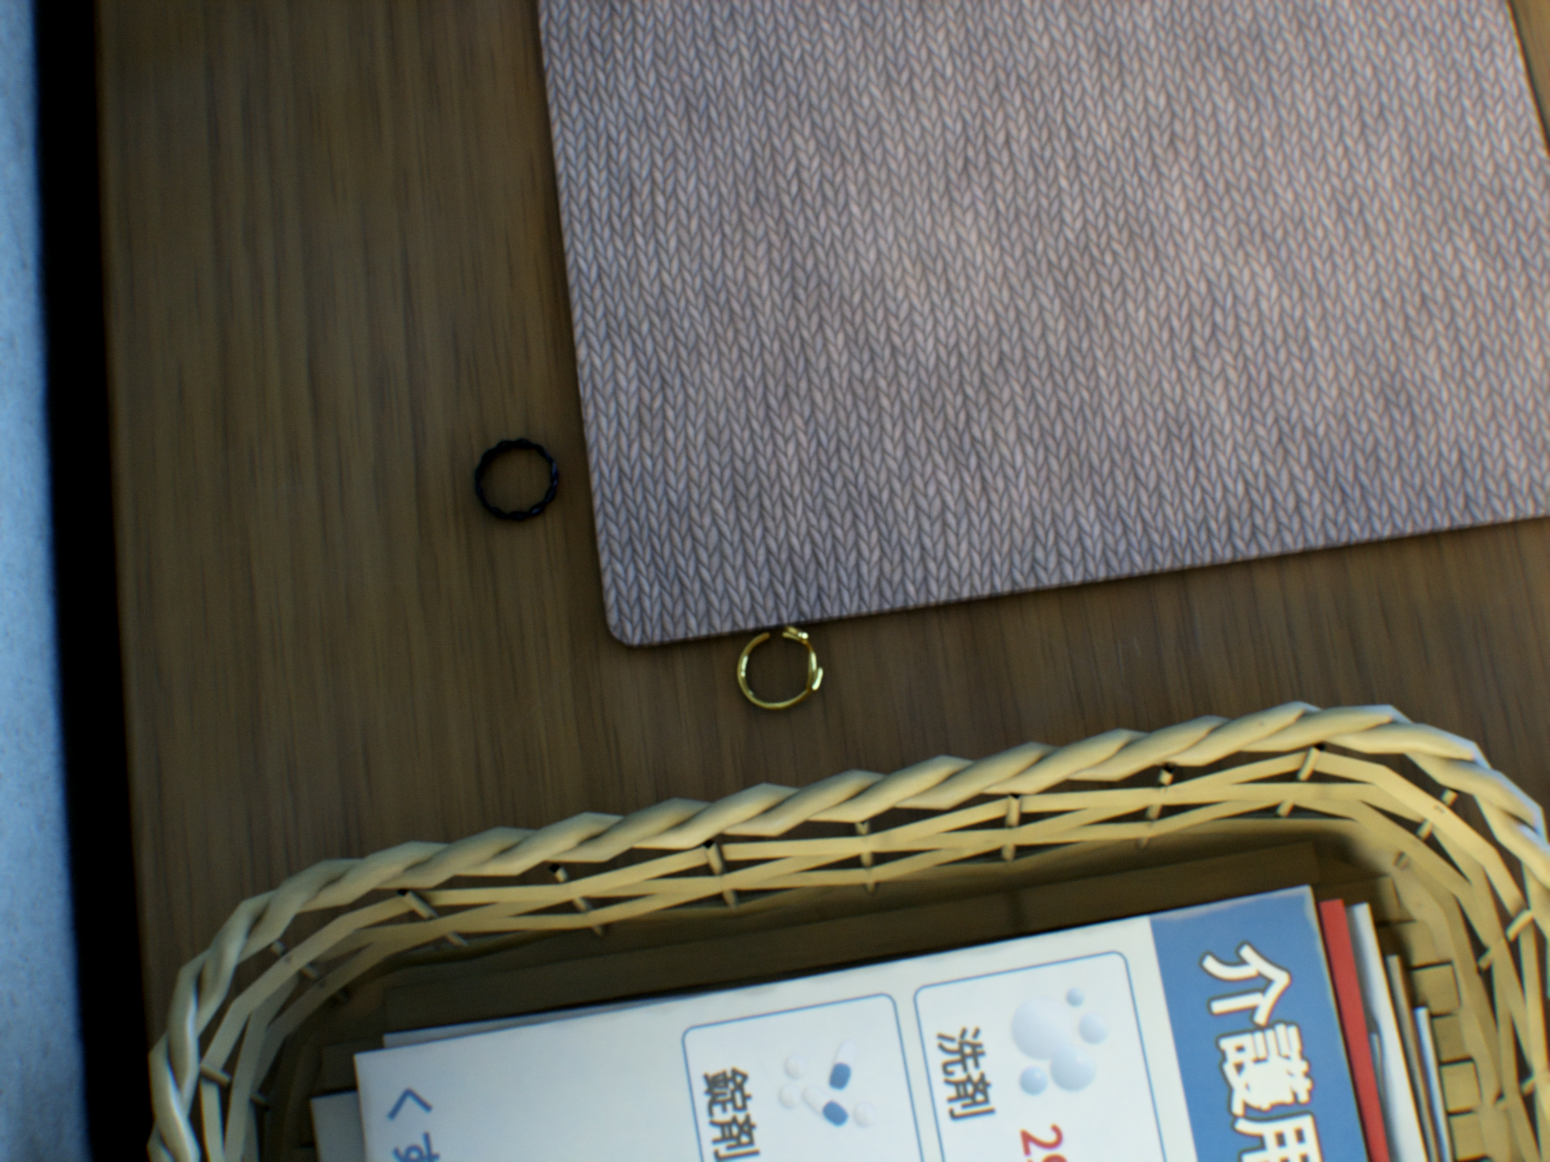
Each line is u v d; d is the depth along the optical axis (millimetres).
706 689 675
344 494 698
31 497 695
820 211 710
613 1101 624
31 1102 620
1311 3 719
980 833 624
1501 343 686
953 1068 620
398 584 689
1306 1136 610
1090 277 699
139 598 693
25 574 681
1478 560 672
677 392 697
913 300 700
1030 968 626
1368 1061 616
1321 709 601
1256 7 720
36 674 678
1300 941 624
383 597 688
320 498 698
